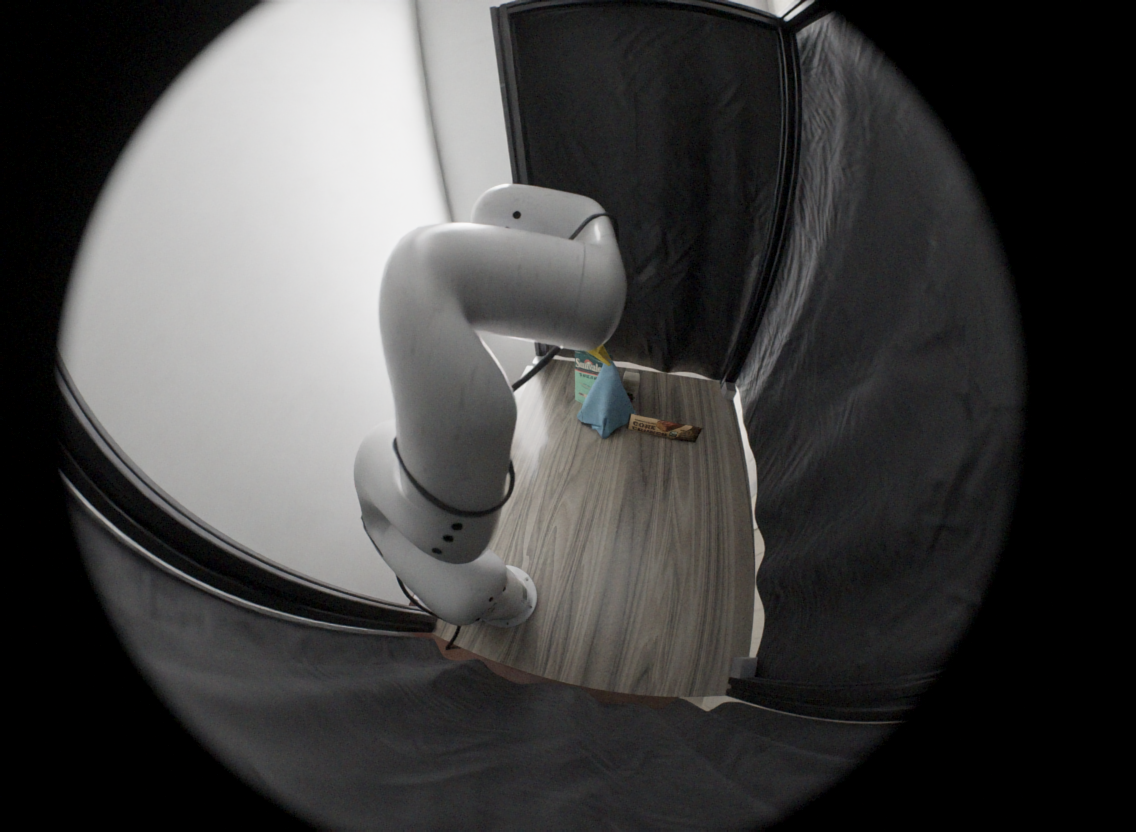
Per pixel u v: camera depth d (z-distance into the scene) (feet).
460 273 0.528
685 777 0.191
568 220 0.743
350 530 2.299
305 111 0.874
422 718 0.417
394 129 1.795
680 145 1.307
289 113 0.765
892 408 0.555
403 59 1.300
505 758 0.297
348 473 2.302
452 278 0.520
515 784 0.196
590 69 1.059
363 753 0.167
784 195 1.144
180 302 0.654
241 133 0.526
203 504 0.873
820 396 1.152
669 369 2.735
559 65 1.076
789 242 1.396
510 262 0.533
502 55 0.959
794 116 0.694
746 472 1.863
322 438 1.991
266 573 0.442
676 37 0.649
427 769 0.198
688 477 1.928
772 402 1.715
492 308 0.576
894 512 0.433
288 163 1.028
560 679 1.080
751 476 2.470
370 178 1.832
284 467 1.607
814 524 0.981
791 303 1.492
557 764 0.292
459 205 3.075
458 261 0.520
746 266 1.761
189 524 0.255
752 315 1.891
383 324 0.454
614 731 0.572
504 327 0.624
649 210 1.760
